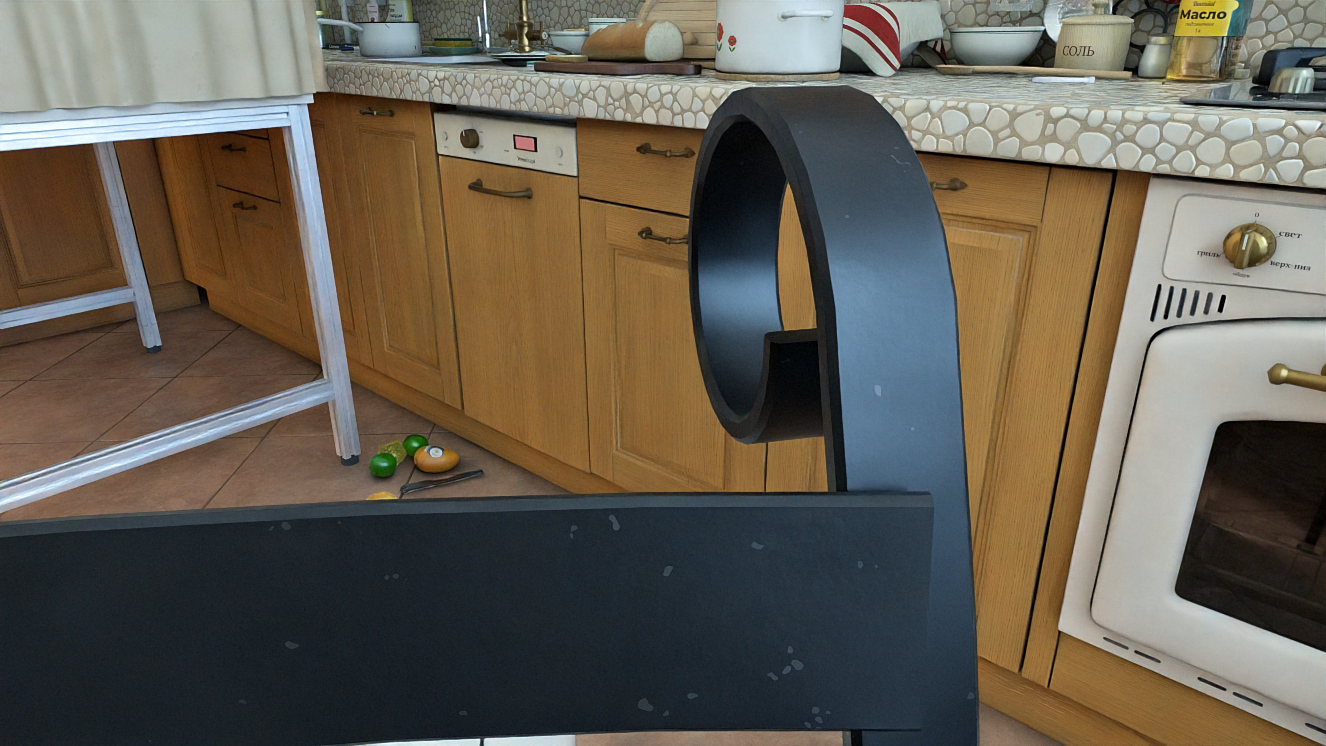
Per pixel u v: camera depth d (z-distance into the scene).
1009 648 1.207
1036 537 1.132
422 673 0.149
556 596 0.148
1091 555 1.067
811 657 0.151
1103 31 1.302
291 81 1.674
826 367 0.152
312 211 1.823
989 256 1.070
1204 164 0.856
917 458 0.154
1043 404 1.075
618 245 1.520
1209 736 1.053
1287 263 0.845
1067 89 1.116
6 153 2.640
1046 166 0.994
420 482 1.940
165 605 0.143
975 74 1.444
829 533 0.146
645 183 1.431
